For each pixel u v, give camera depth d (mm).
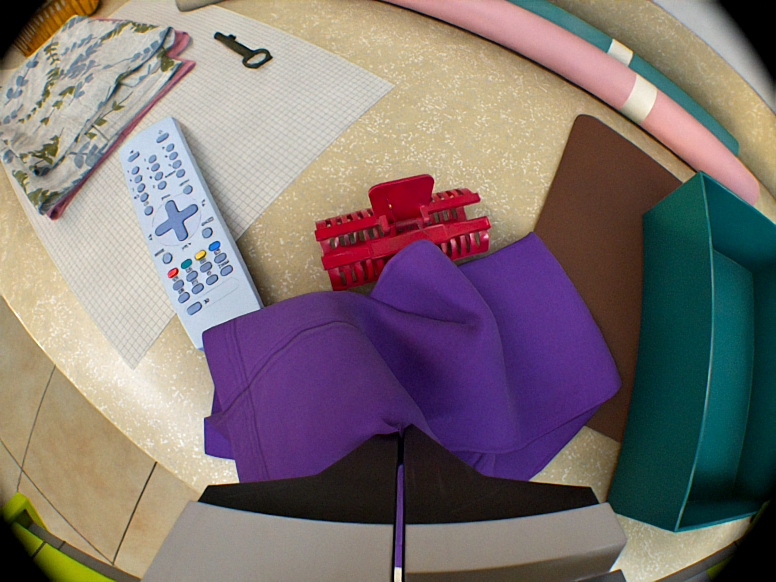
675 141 293
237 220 270
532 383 245
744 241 248
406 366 214
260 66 304
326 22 329
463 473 81
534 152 300
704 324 186
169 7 338
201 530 54
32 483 917
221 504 64
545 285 251
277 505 66
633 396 245
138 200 247
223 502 65
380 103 303
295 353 161
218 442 224
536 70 328
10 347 1047
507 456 236
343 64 313
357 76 309
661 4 257
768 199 326
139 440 226
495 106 310
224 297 233
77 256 256
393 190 222
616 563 217
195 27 325
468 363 199
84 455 987
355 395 121
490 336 200
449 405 203
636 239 283
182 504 987
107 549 898
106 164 278
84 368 235
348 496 71
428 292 220
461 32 335
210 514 58
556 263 252
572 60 294
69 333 240
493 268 260
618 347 259
